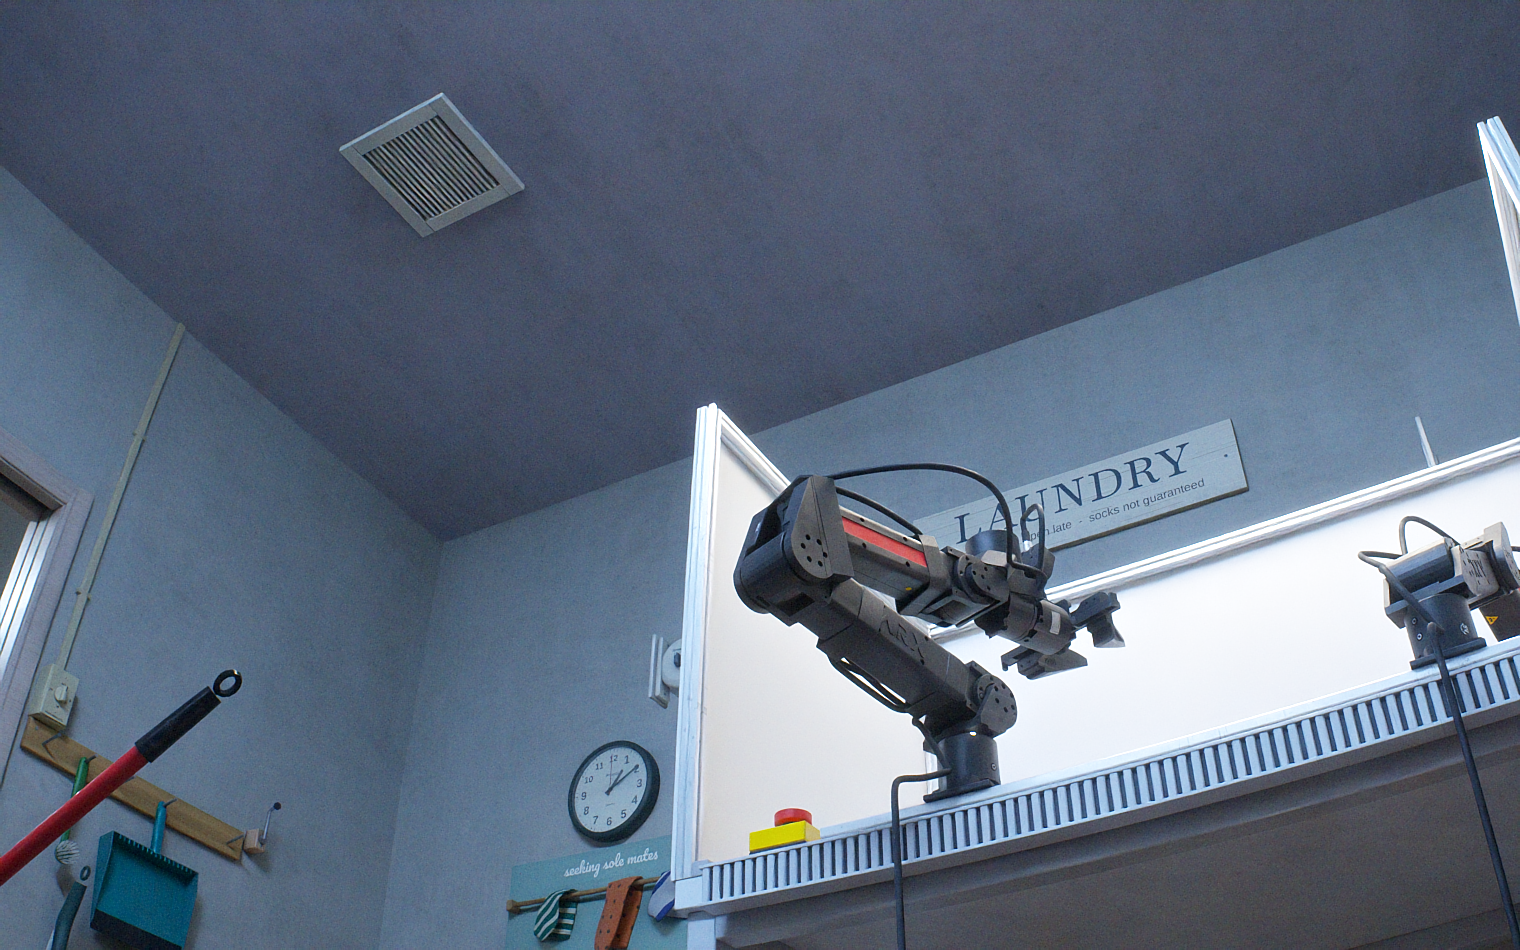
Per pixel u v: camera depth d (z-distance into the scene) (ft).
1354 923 4.929
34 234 9.275
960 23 8.995
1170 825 3.829
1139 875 4.295
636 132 9.482
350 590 11.522
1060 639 5.039
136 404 9.830
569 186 9.800
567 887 9.833
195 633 9.676
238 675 4.094
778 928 4.162
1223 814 3.779
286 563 10.883
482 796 10.792
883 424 11.432
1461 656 3.752
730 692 5.189
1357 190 10.315
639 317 10.857
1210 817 3.791
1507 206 5.120
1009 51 9.189
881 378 11.586
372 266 10.230
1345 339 9.950
